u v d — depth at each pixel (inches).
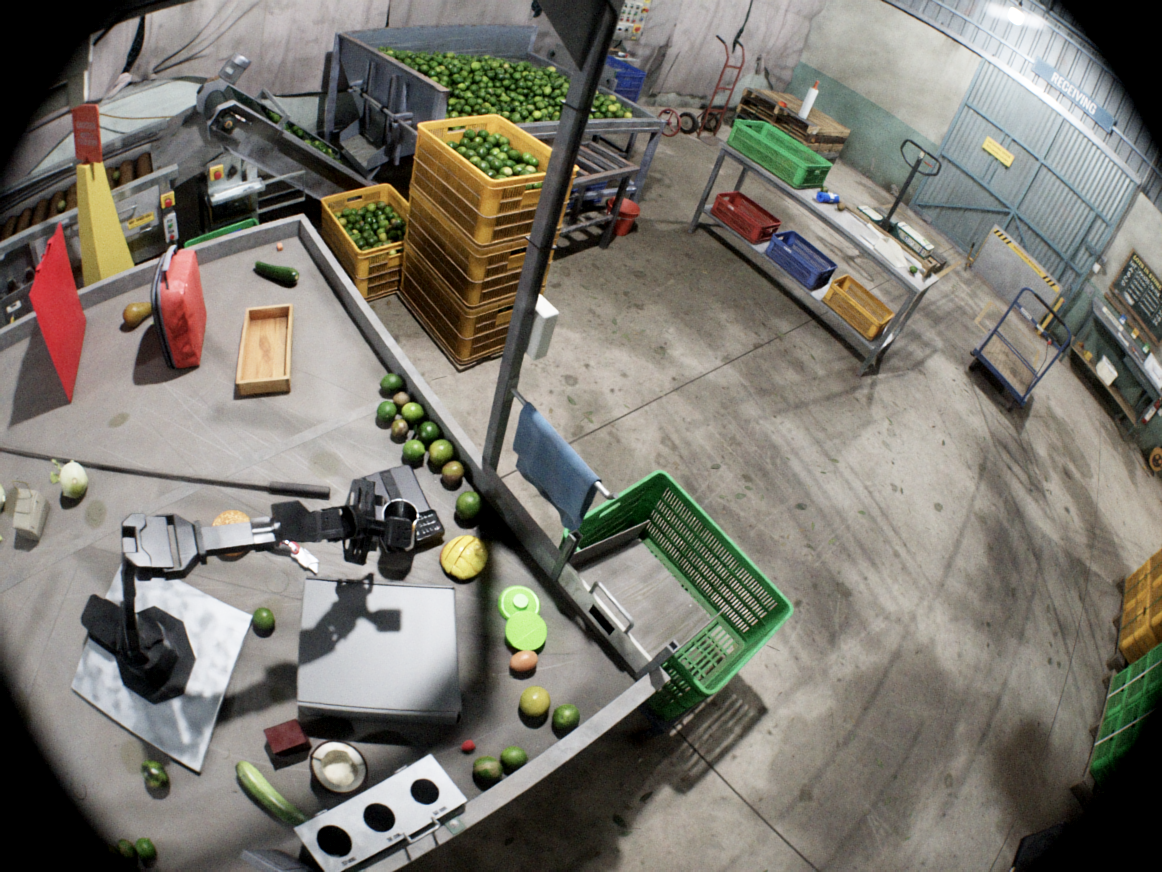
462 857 52.82
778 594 64.54
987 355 155.11
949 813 65.32
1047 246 205.64
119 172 83.11
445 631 41.46
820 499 104.55
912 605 93.14
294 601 42.31
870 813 65.02
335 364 59.55
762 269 156.66
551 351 111.59
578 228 126.01
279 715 35.81
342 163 111.54
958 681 83.72
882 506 107.84
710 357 123.13
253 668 37.46
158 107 103.79
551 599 49.07
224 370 54.83
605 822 59.87
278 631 40.20
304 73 129.24
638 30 170.64
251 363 55.91
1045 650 92.58
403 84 104.28
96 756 26.30
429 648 40.22
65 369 43.71
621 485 95.20
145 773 26.40
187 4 84.81
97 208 59.46
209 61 103.62
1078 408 181.39
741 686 76.60
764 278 153.43
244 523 31.01
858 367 138.16
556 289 124.87
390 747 37.12
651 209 162.60
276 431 52.14
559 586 50.09
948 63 204.83
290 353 56.88
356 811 29.96
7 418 40.27
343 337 62.35
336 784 32.18
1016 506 121.98
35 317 47.24
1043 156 185.96
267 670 37.80
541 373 107.09
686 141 215.34
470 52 148.14
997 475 127.80
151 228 80.85
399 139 111.81
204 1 87.89
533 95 121.04
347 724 37.26
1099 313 181.42
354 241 105.49
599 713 40.66
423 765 33.64
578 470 43.11
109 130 95.80
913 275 118.08
